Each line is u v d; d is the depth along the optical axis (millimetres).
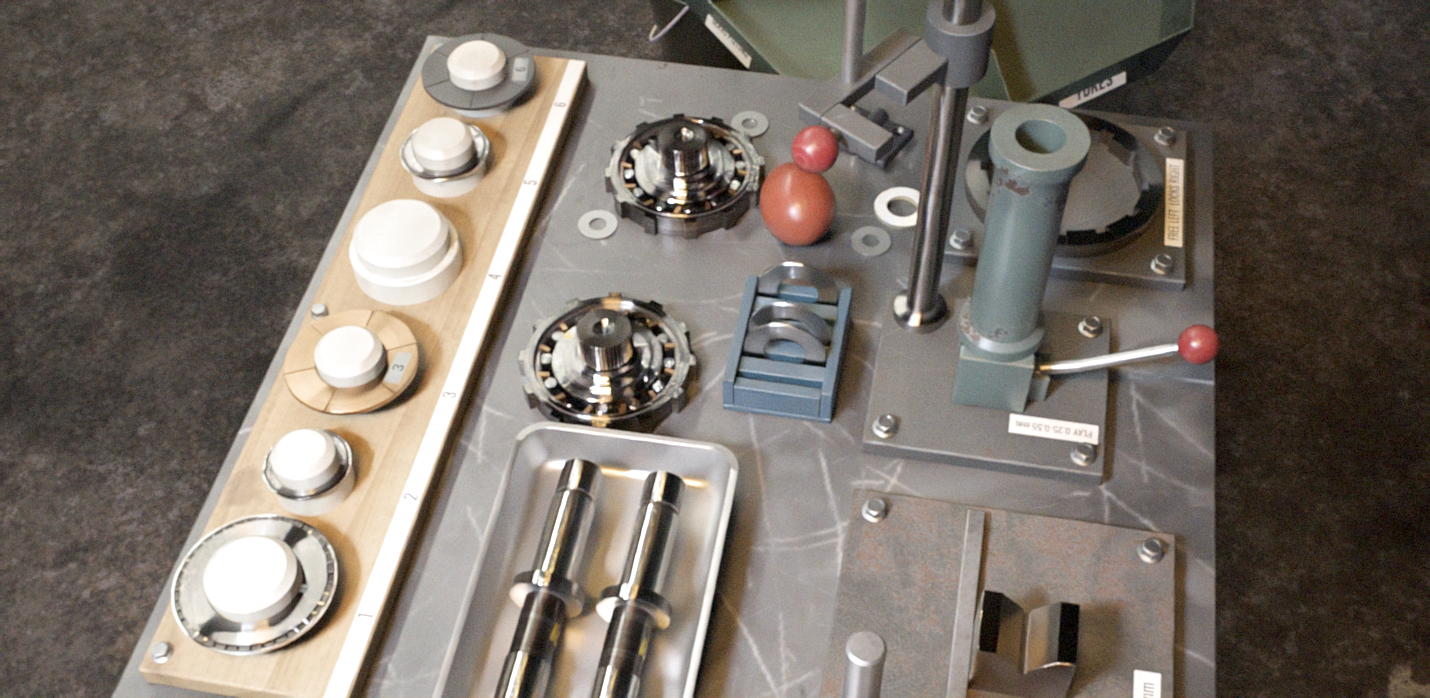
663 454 1030
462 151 1169
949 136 958
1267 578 2040
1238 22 2745
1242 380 2246
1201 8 2770
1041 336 1019
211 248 2434
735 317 1134
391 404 1065
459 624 938
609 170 1204
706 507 1030
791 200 1132
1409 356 2270
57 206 2496
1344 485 2130
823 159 849
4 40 2756
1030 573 980
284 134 2595
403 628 977
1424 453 2162
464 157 1174
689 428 1072
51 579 2062
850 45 863
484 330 1106
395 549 992
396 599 990
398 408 1063
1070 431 1049
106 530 2109
